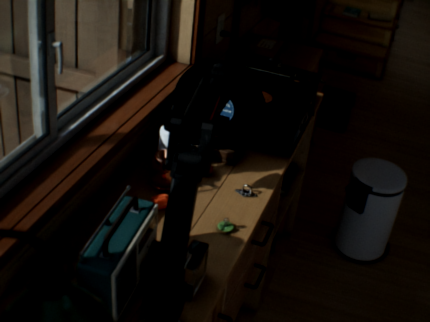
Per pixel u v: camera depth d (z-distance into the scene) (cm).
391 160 354.7
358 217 260.0
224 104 140.7
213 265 144.3
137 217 131.9
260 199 169.9
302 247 277.6
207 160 116.7
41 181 141.4
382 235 263.6
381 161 266.5
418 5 680.8
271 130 188.4
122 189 167.6
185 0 198.0
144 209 134.7
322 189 321.0
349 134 377.7
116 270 117.2
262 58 255.6
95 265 117.2
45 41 137.0
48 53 139.3
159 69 203.8
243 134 180.6
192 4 197.8
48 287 61.7
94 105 173.5
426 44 554.5
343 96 424.7
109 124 168.2
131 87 188.3
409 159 358.0
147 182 171.8
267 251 208.0
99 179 163.6
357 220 261.0
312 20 433.6
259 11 284.0
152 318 119.4
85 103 170.3
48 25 135.8
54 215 135.2
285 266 265.1
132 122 170.4
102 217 155.9
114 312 121.4
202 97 124.3
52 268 61.0
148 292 117.7
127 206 127.4
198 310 130.9
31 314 62.2
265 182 177.5
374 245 265.7
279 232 268.7
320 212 302.7
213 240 152.5
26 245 133.4
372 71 461.3
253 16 275.7
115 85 186.2
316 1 430.0
